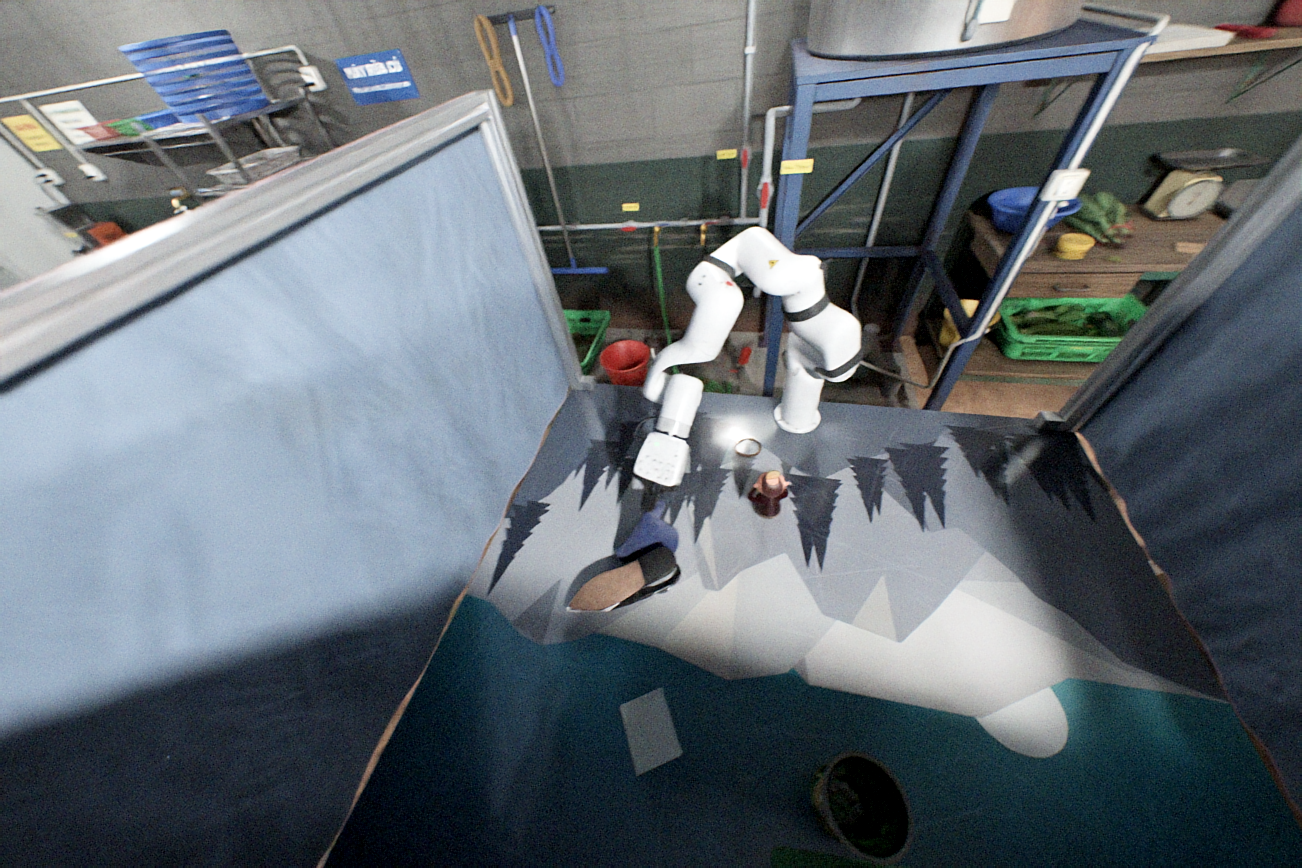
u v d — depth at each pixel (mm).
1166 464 836
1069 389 2158
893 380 2216
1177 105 1626
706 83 1895
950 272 2266
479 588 977
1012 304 2318
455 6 1888
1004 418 1118
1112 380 944
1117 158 1777
